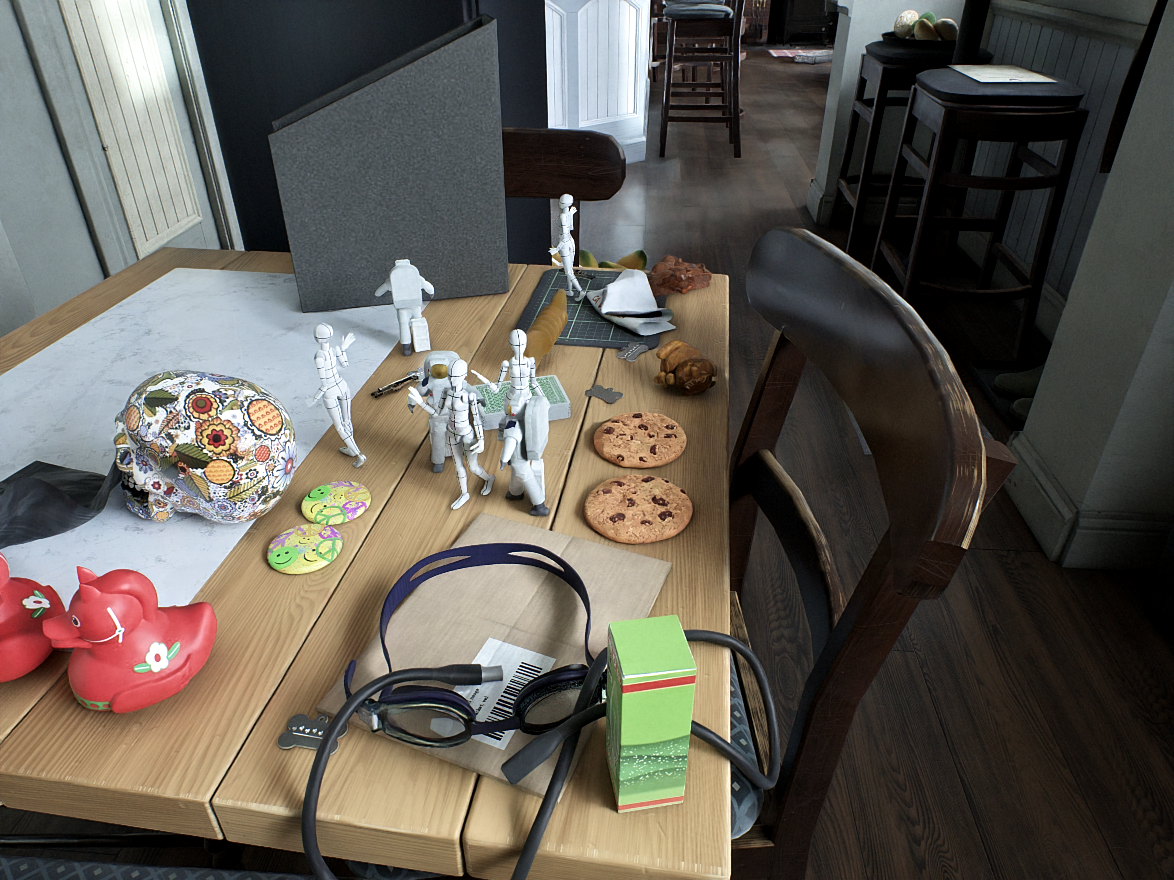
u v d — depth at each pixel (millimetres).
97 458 740
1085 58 2557
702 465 727
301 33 1346
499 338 955
